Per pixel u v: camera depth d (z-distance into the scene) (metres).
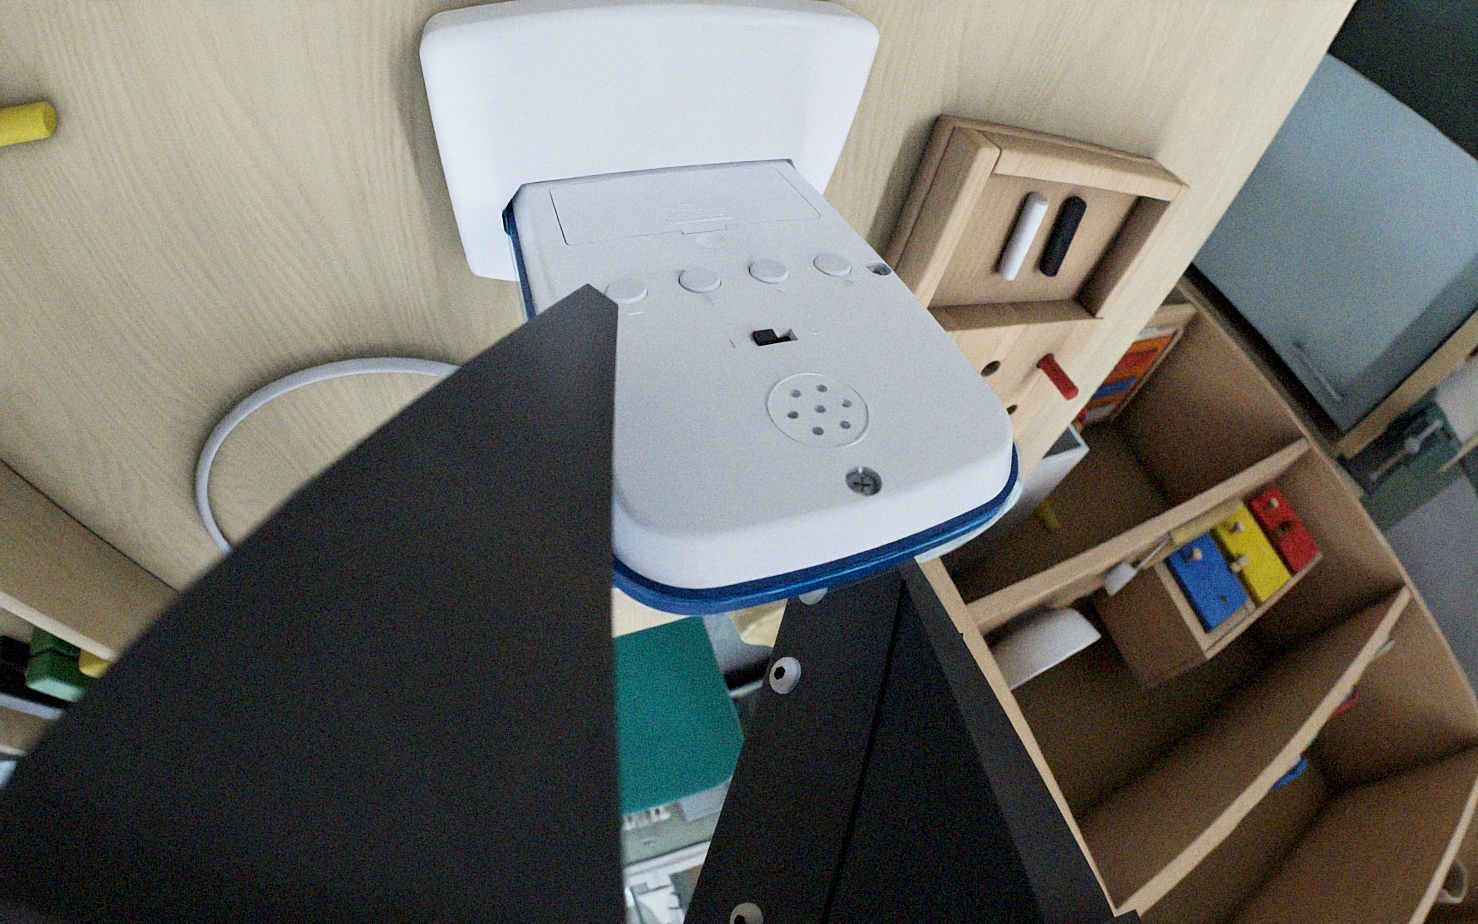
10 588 0.098
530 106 0.096
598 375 0.059
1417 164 0.526
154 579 0.169
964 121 0.146
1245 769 0.497
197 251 0.100
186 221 0.093
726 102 0.110
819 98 0.116
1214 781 0.529
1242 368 0.899
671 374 0.081
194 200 0.091
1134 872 0.432
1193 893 0.664
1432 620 0.605
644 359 0.083
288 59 0.080
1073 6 0.124
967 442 0.080
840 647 0.086
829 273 0.100
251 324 0.121
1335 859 0.572
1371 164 0.597
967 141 0.140
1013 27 0.127
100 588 0.138
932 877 0.058
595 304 0.071
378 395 0.158
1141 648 0.735
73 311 0.091
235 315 0.117
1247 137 0.189
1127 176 0.160
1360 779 0.714
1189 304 0.965
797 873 0.070
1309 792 0.765
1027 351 0.230
